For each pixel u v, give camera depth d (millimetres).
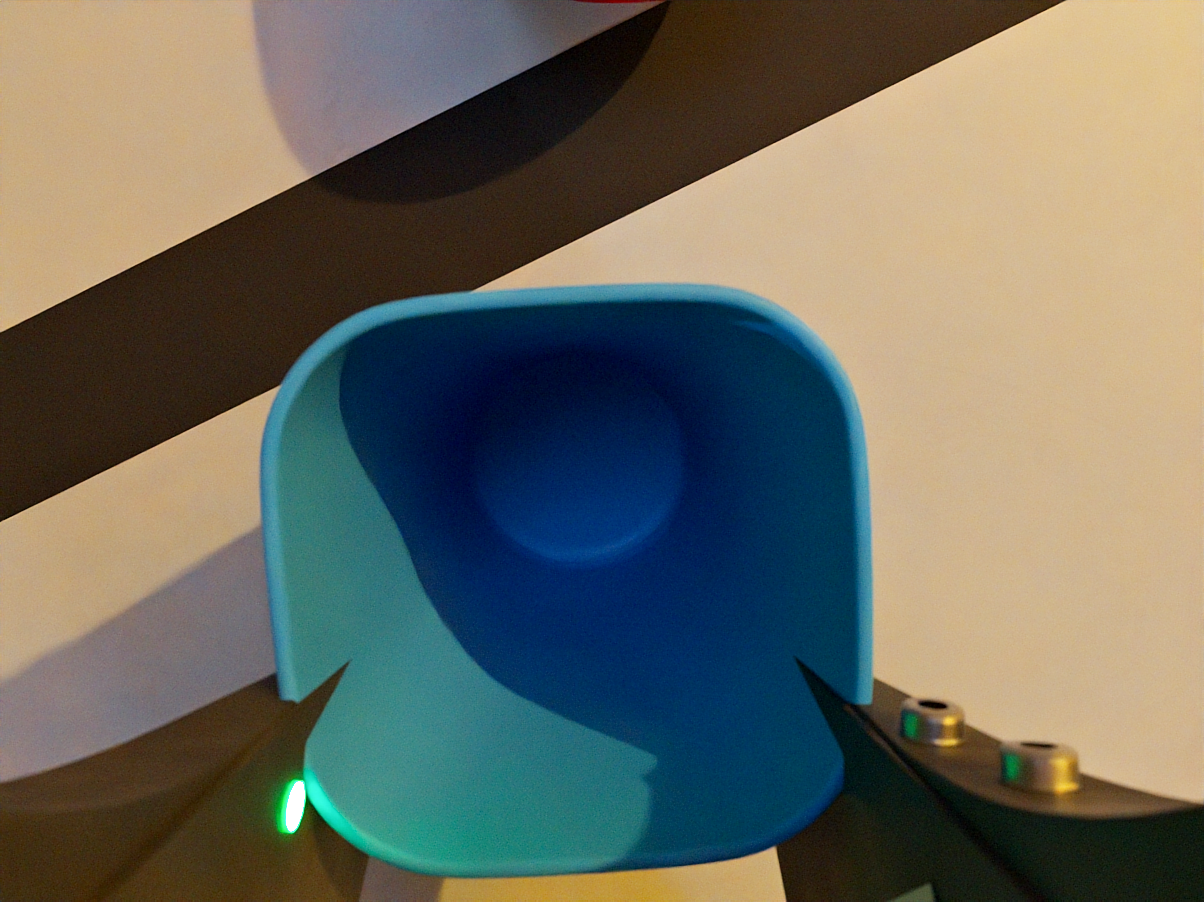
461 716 128
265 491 94
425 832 104
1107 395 196
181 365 191
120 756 80
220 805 77
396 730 117
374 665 120
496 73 185
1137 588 201
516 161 187
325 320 190
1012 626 202
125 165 186
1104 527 199
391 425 131
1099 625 202
